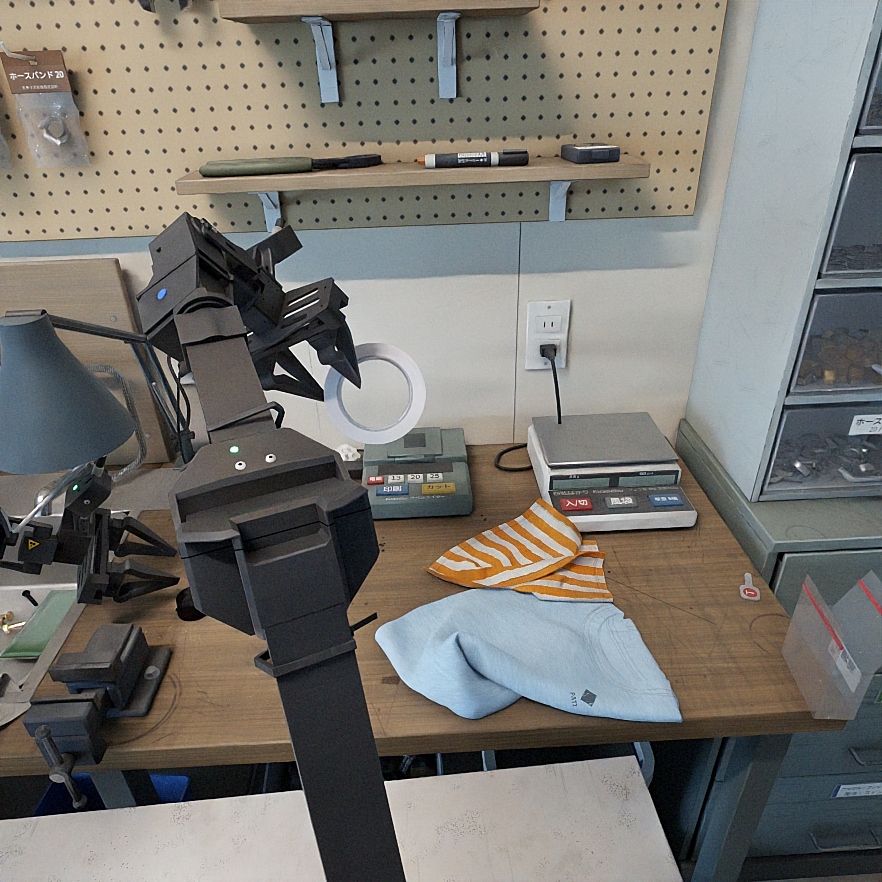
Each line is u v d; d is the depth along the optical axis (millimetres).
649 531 955
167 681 745
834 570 908
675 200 974
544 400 1162
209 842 599
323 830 335
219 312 481
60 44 843
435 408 1161
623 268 1048
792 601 935
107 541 820
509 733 683
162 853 592
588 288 1062
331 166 876
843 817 1228
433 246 1017
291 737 324
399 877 355
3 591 1091
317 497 341
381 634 767
